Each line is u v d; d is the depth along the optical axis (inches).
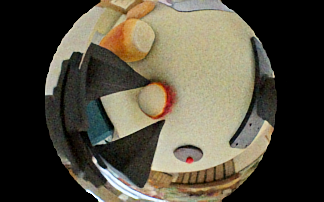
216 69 2.08
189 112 3.21
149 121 4.65
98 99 9.93
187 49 2.41
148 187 164.56
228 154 2.18
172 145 4.31
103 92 2.30
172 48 2.71
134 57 2.81
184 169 4.67
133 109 5.16
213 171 21.64
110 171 145.19
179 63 2.81
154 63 3.38
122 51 2.14
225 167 15.63
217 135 2.64
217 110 2.49
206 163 3.27
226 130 2.32
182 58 2.67
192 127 3.31
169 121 3.89
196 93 2.84
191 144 3.57
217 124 2.58
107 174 97.90
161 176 67.01
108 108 8.46
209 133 2.88
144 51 2.76
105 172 100.07
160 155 5.45
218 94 2.32
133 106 5.06
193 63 2.52
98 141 5.84
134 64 4.02
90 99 2.09
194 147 3.36
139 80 2.86
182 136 3.74
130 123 6.02
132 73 2.24
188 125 3.39
